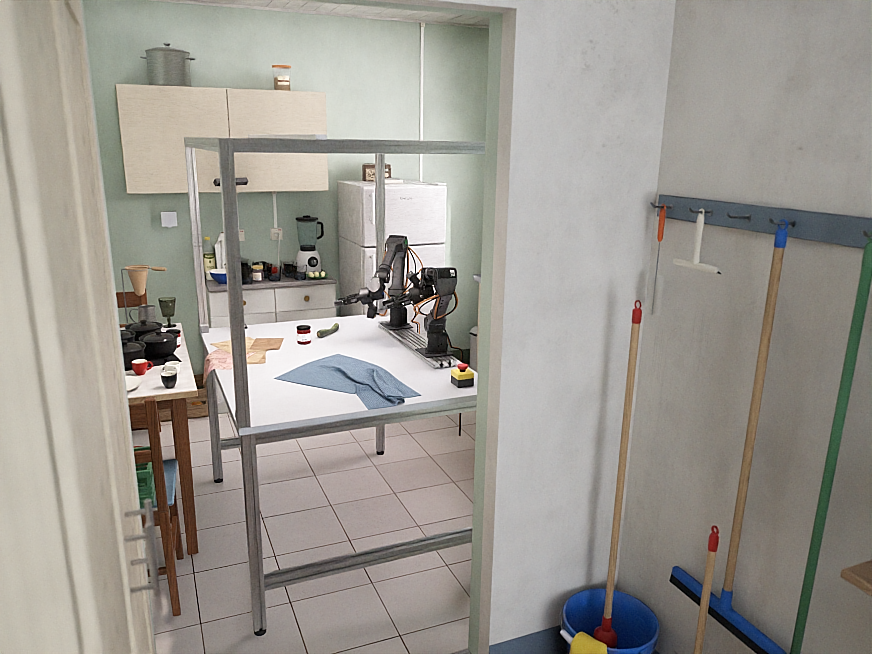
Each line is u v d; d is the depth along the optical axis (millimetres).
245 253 4628
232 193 2047
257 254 4660
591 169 1949
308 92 4219
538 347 2036
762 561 1813
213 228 4509
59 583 636
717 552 1961
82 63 1325
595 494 2275
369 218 4202
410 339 3178
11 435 588
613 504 2318
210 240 4521
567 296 2029
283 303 4375
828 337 1575
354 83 4615
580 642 2094
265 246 4667
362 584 2777
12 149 535
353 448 3992
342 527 3183
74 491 619
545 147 1875
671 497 2119
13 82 524
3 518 602
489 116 1929
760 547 1815
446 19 4614
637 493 2272
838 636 1623
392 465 3791
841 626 1613
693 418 2000
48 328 577
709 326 1909
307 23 4407
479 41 4871
